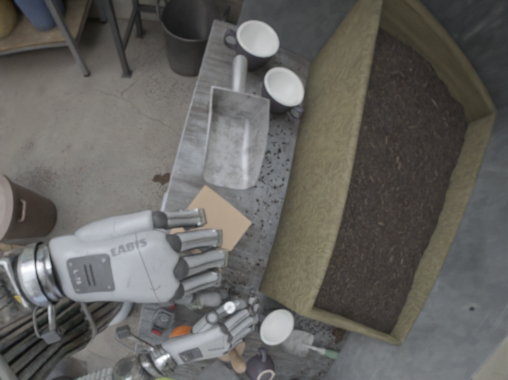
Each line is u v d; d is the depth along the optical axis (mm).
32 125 785
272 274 334
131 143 898
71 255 124
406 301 244
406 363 236
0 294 117
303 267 241
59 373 1615
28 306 134
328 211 187
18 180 948
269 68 189
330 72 130
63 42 430
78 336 602
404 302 249
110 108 785
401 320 259
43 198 908
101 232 123
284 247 301
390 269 228
